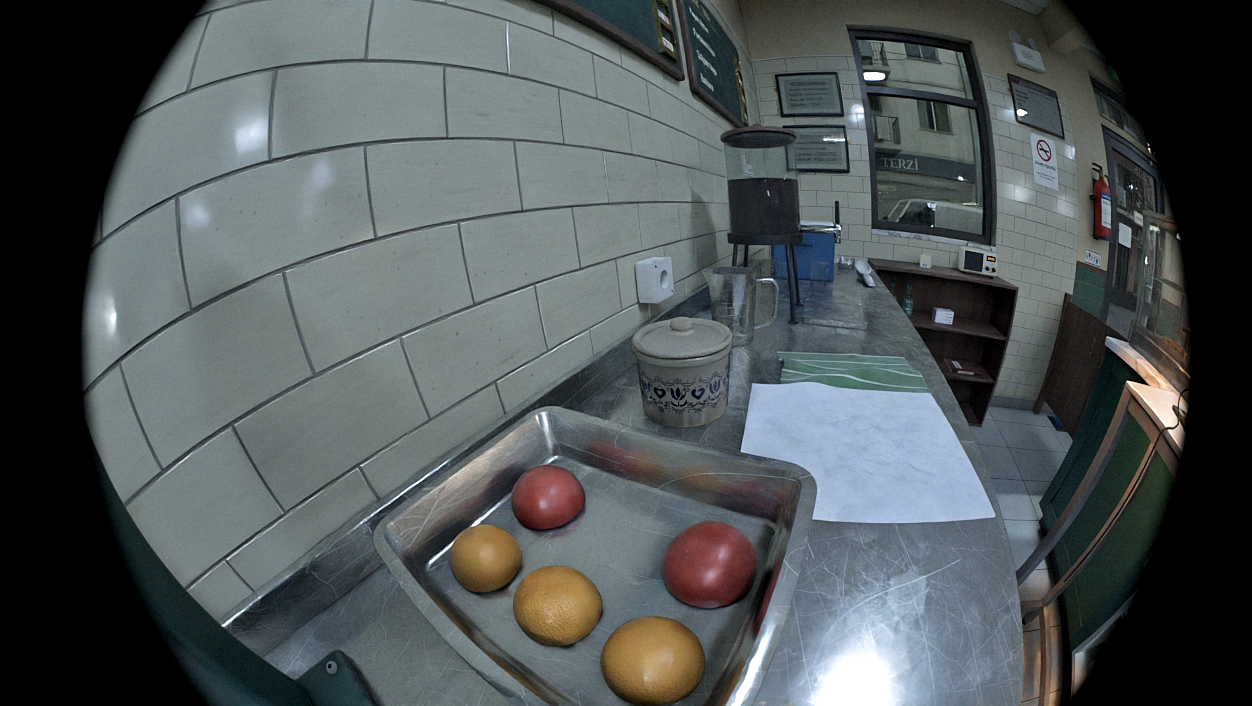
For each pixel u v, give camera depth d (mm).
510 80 330
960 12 559
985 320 1336
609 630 200
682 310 814
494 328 393
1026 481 840
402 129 238
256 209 135
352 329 241
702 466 302
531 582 211
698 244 933
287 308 180
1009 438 1143
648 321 690
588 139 483
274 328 171
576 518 314
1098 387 373
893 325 687
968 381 1514
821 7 1099
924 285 1528
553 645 184
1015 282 1141
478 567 229
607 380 573
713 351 403
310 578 164
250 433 149
